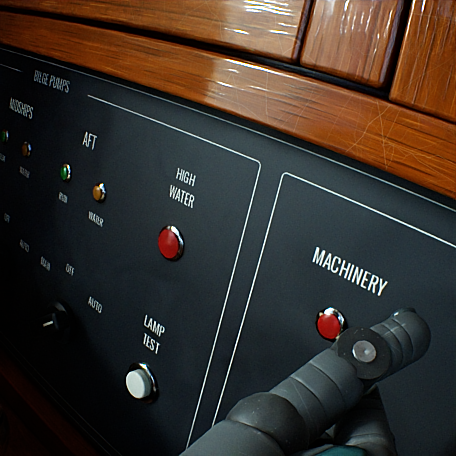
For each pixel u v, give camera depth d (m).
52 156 0.382
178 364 0.316
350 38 0.176
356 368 0.144
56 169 0.380
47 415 0.413
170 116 0.301
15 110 0.414
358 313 0.237
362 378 0.142
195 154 0.291
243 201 0.273
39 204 0.400
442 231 0.208
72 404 0.401
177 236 0.303
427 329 0.158
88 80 0.347
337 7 0.177
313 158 0.245
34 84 0.392
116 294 0.347
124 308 0.344
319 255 0.248
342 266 0.240
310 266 0.251
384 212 0.225
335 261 0.242
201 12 0.218
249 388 0.282
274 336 0.269
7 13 0.324
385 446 0.126
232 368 0.289
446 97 0.156
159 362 0.327
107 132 0.338
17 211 0.424
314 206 0.247
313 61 0.186
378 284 0.229
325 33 0.182
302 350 0.258
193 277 0.301
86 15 0.269
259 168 0.265
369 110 0.174
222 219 0.283
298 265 0.256
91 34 0.265
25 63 0.400
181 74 0.227
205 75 0.218
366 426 0.137
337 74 0.182
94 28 0.263
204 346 0.301
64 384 0.405
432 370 0.215
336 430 0.148
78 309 0.378
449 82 0.154
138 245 0.328
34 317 0.423
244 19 0.204
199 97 0.221
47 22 0.291
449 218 0.206
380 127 0.172
